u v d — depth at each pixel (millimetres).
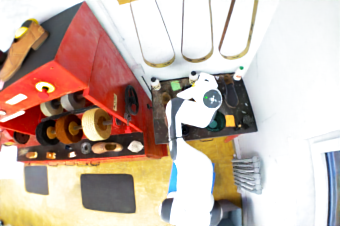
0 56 388
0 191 2206
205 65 1045
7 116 537
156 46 813
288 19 446
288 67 592
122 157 1145
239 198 1631
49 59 310
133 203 1788
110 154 1107
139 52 849
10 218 1990
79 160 1194
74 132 838
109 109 629
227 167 1747
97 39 533
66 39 344
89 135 751
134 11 543
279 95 742
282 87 694
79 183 1956
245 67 1071
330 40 281
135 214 1752
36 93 429
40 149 1232
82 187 1930
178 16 601
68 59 365
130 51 827
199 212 411
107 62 631
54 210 1905
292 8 383
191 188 399
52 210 1909
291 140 677
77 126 830
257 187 961
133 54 859
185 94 670
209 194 413
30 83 363
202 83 576
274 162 892
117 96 723
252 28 580
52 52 317
